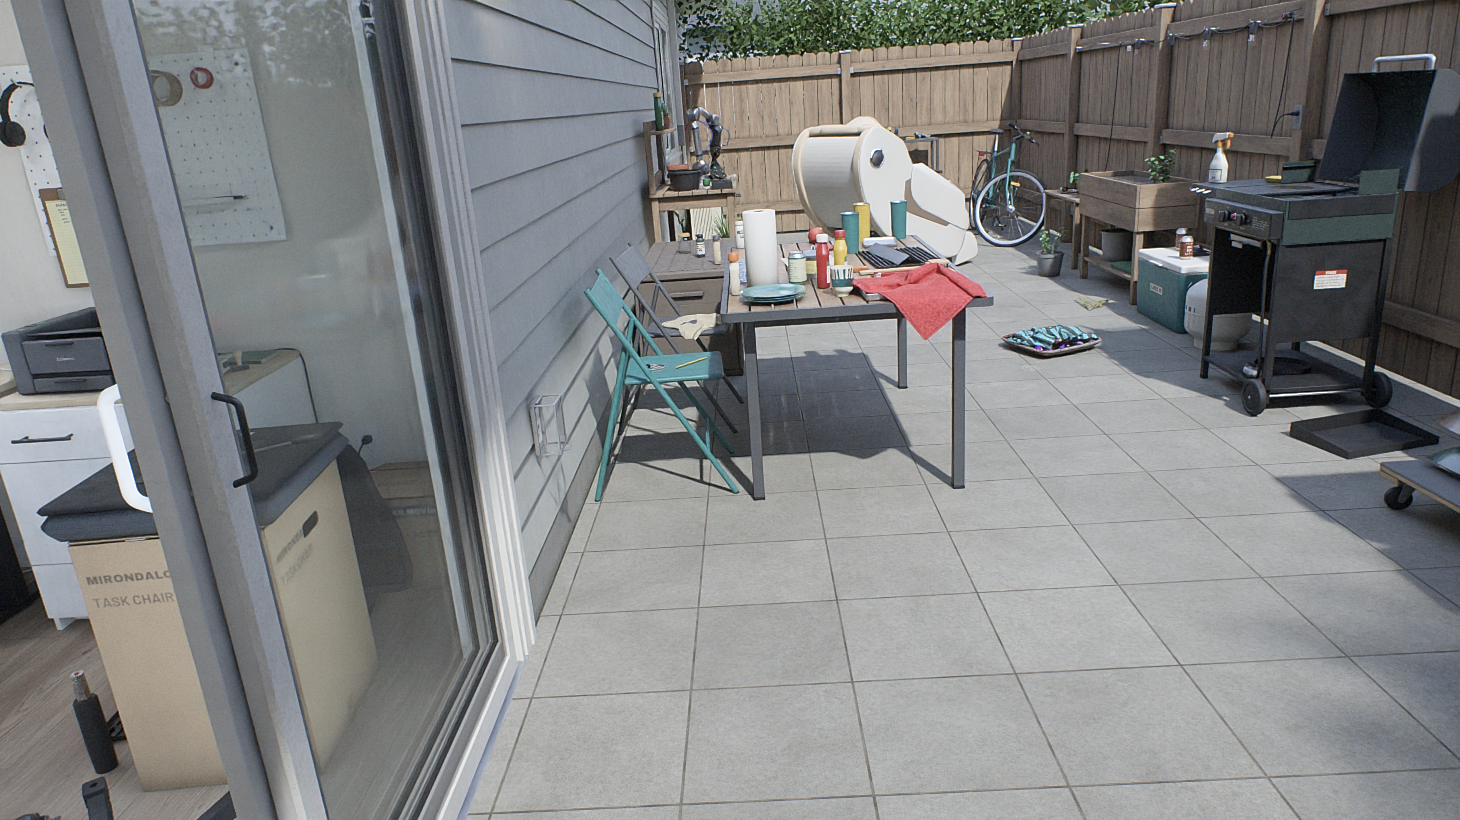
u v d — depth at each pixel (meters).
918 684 2.300
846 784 1.984
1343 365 4.453
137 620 1.988
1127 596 2.620
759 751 2.104
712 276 4.817
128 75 1.049
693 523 3.273
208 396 1.164
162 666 2.024
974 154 9.796
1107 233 6.418
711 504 3.417
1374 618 2.435
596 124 4.384
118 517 1.907
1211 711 2.128
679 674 2.410
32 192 2.902
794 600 2.725
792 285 3.322
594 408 3.862
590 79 4.312
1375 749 1.975
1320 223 3.661
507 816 1.963
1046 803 1.893
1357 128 4.085
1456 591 2.529
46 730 2.367
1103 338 5.202
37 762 2.246
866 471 3.613
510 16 2.867
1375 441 3.540
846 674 2.360
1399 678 2.194
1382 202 3.631
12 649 2.766
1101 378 4.519
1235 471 3.376
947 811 1.890
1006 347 5.163
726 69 9.576
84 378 2.664
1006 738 2.088
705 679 2.381
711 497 3.478
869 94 9.631
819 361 5.154
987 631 2.501
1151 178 6.287
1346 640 2.351
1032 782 1.952
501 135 2.666
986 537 3.019
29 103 2.822
